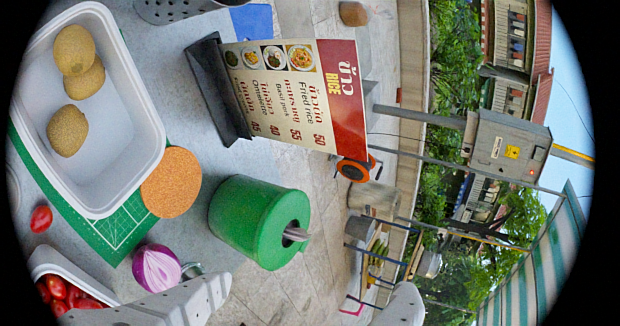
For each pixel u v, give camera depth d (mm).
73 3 157
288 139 367
